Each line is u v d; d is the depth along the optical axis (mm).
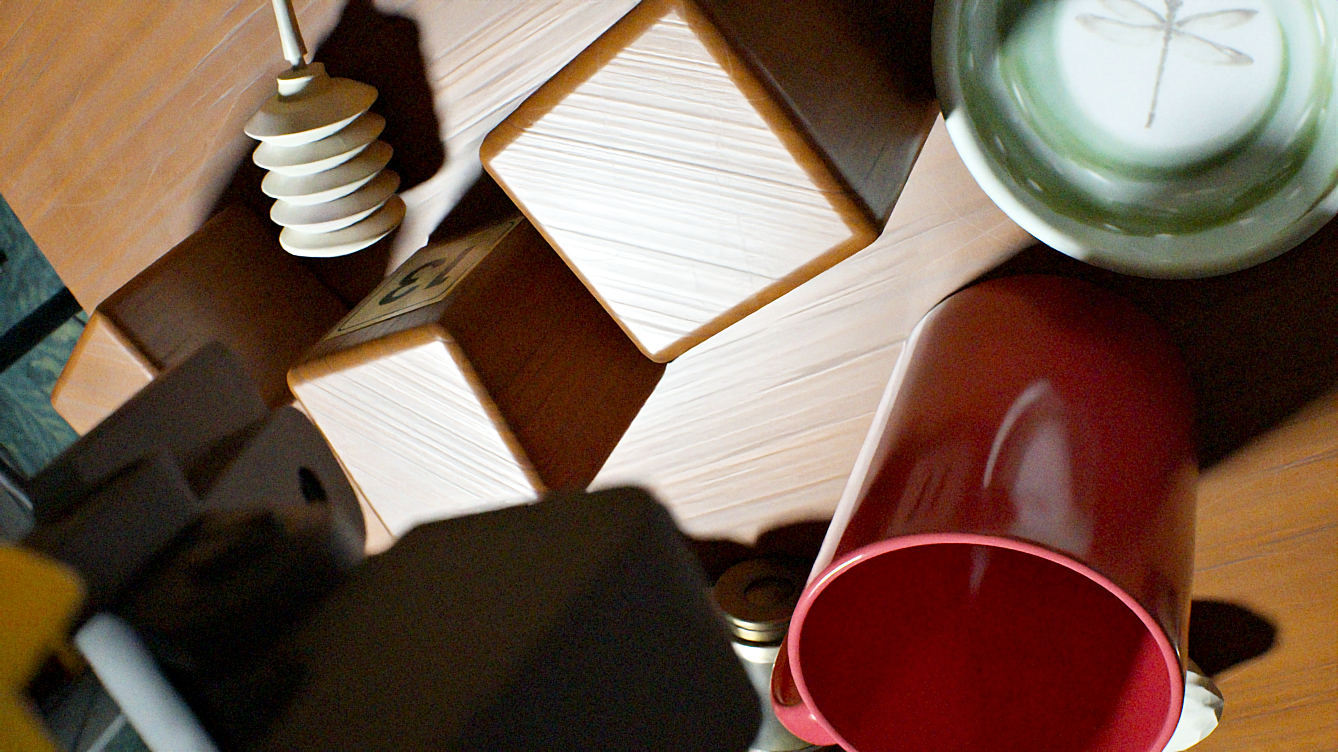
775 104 202
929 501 216
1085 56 235
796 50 213
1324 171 216
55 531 70
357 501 117
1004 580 299
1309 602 295
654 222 224
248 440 101
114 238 403
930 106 248
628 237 228
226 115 349
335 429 296
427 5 300
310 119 296
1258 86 222
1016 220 247
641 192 221
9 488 933
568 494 55
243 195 365
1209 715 298
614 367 310
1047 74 240
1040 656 275
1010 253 277
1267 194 229
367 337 280
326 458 114
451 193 332
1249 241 229
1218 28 219
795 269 218
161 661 64
